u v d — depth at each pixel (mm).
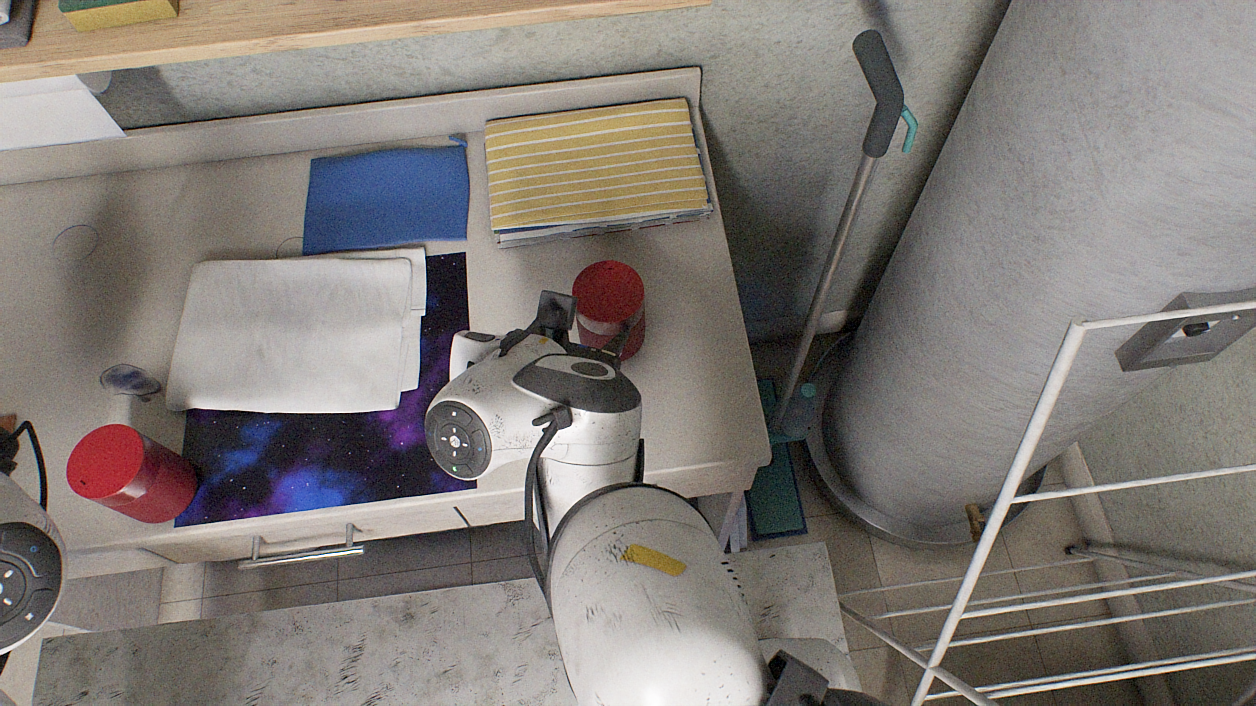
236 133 1220
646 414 1079
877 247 1817
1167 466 1603
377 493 1038
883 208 1683
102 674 1073
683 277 1167
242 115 1237
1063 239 977
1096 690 1766
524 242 1189
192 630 1095
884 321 1476
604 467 699
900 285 1378
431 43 1164
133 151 1225
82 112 969
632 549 451
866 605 1848
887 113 923
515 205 1181
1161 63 756
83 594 1611
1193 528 1551
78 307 1160
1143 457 1673
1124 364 1088
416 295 1154
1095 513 1853
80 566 1164
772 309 2011
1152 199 862
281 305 1145
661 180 1197
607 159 1217
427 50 1175
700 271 1171
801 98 1363
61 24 838
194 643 1088
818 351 2118
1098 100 832
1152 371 1177
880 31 1254
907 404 1500
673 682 389
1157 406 1611
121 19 829
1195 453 1521
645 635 400
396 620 1097
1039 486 1897
